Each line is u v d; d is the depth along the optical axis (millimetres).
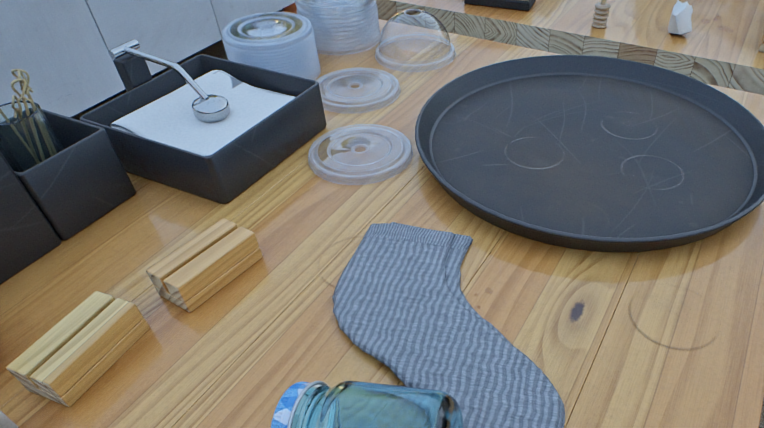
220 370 350
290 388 283
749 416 327
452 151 510
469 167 492
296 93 538
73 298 393
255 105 515
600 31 715
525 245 430
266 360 355
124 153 477
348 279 393
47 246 422
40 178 401
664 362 354
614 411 329
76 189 427
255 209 461
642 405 332
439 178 454
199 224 448
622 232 432
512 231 435
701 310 384
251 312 383
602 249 419
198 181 456
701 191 469
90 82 1861
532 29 730
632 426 323
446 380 334
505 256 422
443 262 406
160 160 460
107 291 397
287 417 270
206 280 383
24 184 395
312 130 530
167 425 323
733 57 663
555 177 482
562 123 544
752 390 339
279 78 534
